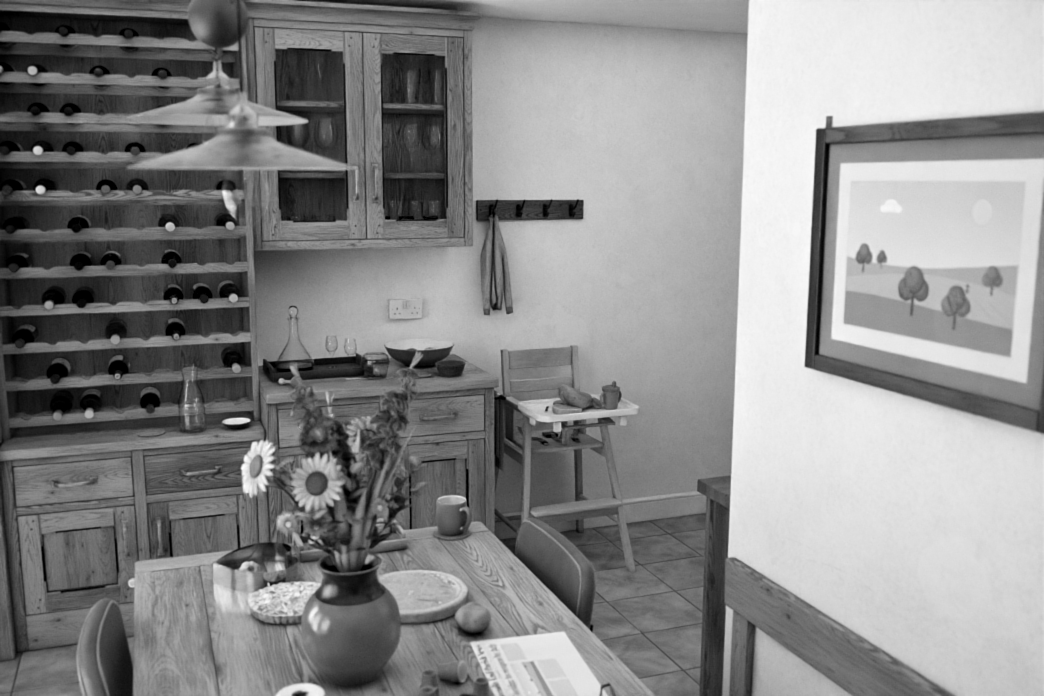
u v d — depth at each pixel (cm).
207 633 208.3
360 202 401.6
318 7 381.0
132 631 376.4
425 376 403.8
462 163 413.7
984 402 151.4
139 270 370.5
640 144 476.6
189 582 234.9
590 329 482.8
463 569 244.0
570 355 465.6
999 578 153.2
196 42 364.9
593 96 464.4
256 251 422.6
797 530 201.7
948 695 162.5
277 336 431.3
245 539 385.9
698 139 486.9
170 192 398.0
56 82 350.9
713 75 484.3
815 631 193.4
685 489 516.2
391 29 395.0
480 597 227.3
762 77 204.1
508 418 449.7
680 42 475.4
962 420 158.6
